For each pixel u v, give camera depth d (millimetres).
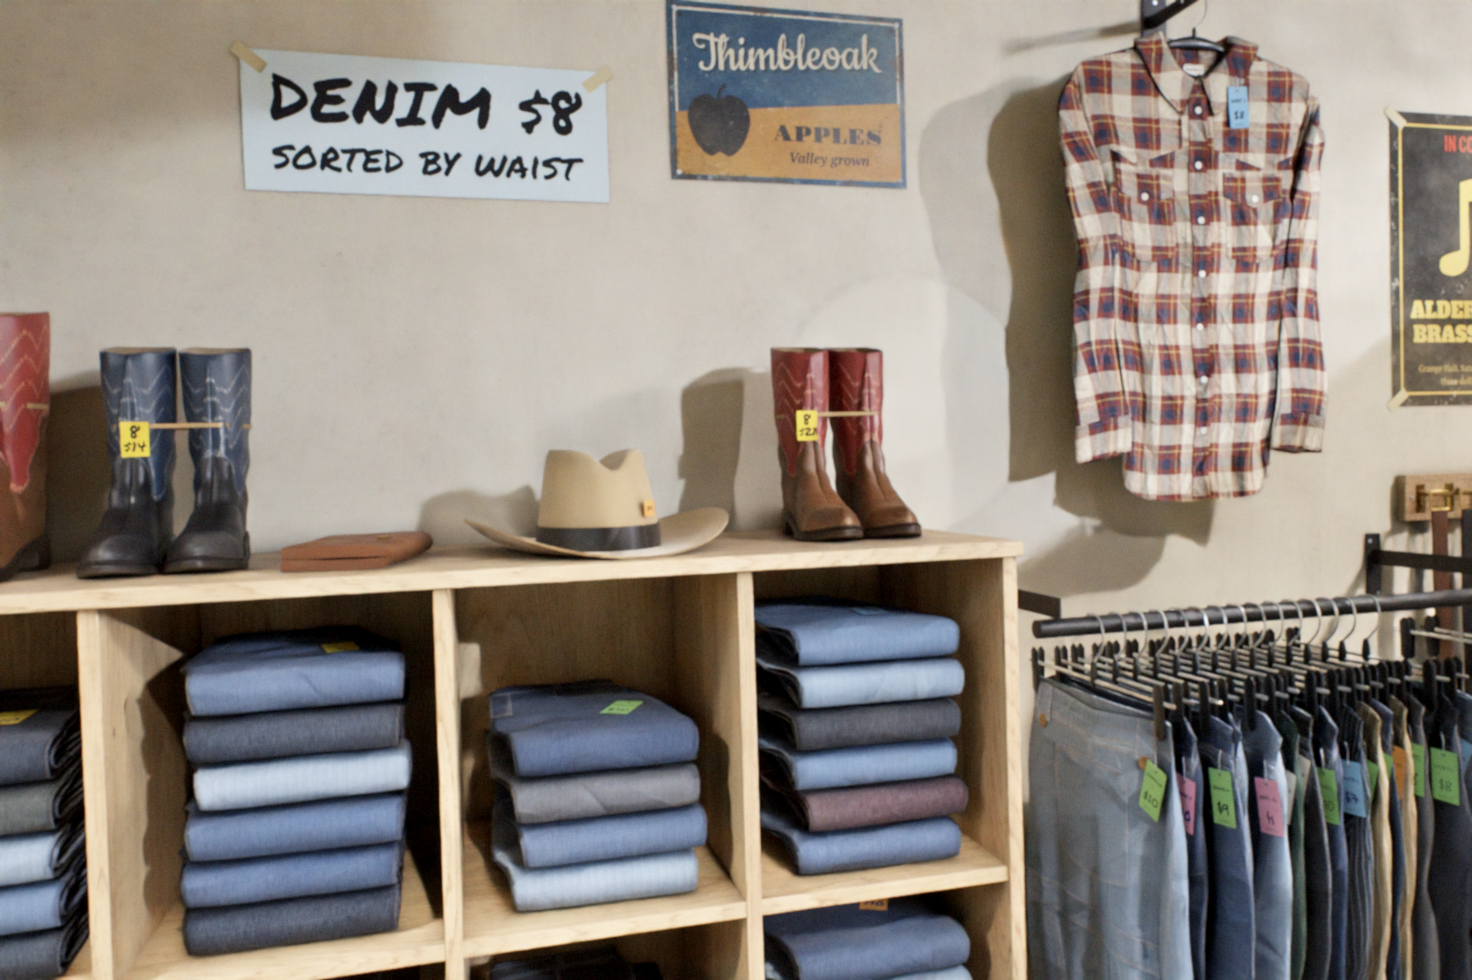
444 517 1556
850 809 1319
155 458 1295
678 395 1641
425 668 1545
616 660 1616
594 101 1598
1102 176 1695
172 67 1455
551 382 1592
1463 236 2018
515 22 1569
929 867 1338
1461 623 2036
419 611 1542
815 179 1689
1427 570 2013
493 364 1570
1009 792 1328
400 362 1536
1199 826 1303
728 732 1308
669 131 1630
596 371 1608
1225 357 1763
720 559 1220
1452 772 1388
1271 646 1529
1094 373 1703
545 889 1226
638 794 1248
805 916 1420
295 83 1492
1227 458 1769
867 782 1335
